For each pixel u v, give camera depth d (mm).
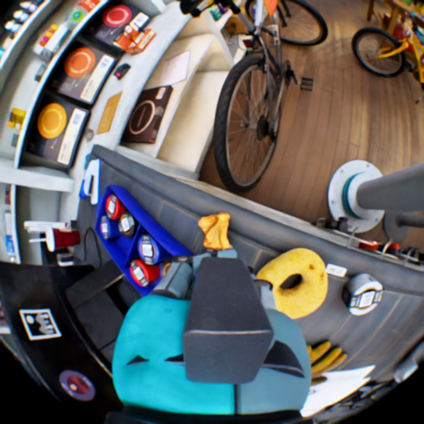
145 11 643
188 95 1352
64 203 717
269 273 182
